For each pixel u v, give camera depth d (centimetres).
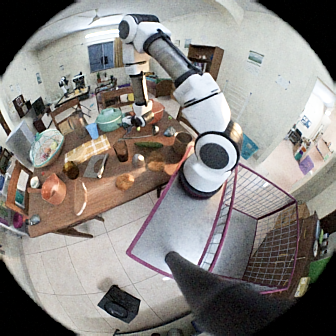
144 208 116.0
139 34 13.5
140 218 109.1
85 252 76.3
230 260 48.2
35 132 154.5
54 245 67.5
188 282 7.3
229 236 58.2
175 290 65.7
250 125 167.3
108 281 63.1
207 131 23.1
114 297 42.8
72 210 38.0
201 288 5.2
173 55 16.5
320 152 113.6
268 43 46.7
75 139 64.7
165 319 40.7
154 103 74.3
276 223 103.3
